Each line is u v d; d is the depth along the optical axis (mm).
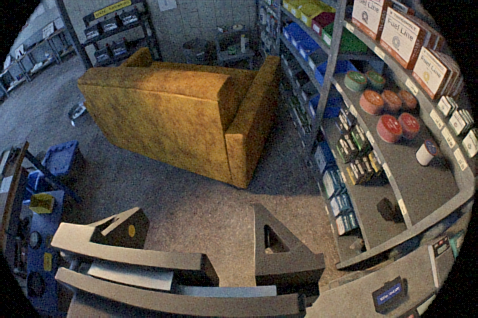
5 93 3887
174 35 2376
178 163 1638
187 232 1503
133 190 1730
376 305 398
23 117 2836
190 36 2430
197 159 1462
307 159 1669
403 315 340
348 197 1306
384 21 543
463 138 338
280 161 1769
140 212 131
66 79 3236
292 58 1733
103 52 2090
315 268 84
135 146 1713
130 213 123
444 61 355
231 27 2256
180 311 55
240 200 1612
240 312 54
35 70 3753
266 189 1642
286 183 1654
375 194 1004
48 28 3336
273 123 2003
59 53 3897
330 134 1255
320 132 1750
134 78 1094
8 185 827
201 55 2366
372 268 1109
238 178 1461
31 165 2050
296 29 1602
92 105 1433
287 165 1742
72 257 84
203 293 67
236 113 1203
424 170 661
